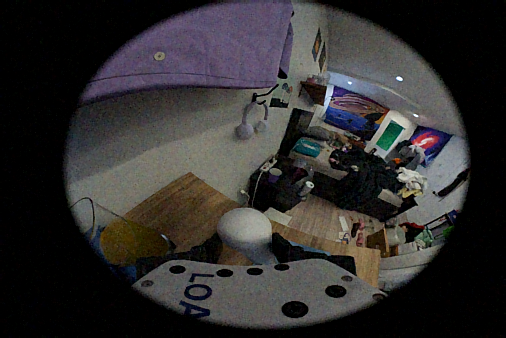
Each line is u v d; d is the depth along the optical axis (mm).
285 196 682
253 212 97
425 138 887
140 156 116
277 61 148
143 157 122
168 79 53
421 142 1037
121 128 65
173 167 199
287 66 193
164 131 142
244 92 259
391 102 1160
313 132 1284
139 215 100
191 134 205
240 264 94
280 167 858
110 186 64
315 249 126
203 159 283
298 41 207
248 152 526
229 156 398
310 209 1109
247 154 528
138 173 119
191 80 74
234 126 326
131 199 108
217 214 165
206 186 214
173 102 124
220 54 68
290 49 149
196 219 144
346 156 1265
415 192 495
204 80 87
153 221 107
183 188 192
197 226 134
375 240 569
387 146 2622
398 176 736
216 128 264
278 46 109
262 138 582
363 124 2290
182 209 151
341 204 1034
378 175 830
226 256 102
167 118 133
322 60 664
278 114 582
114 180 72
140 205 117
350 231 836
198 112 186
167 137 154
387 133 2737
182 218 136
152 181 155
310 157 1062
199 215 153
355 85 1434
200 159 272
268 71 159
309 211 1083
